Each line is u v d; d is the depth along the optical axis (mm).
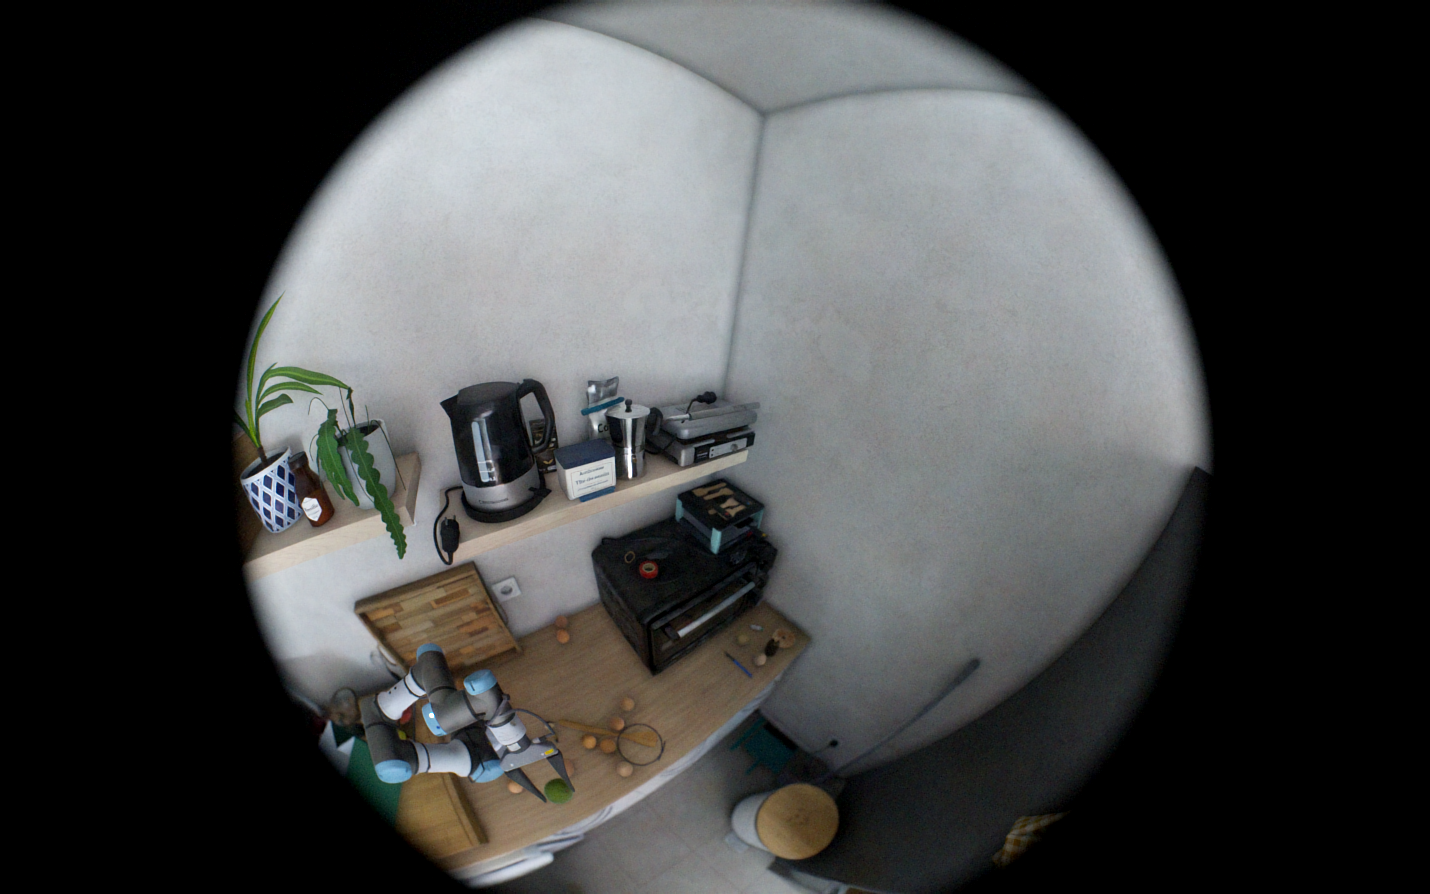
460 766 287
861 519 780
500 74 164
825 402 778
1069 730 188
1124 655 165
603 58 251
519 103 239
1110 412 275
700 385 961
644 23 184
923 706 699
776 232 717
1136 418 228
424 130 154
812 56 272
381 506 271
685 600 763
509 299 476
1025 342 387
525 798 385
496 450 441
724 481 1079
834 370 734
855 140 453
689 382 924
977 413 505
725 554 917
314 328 189
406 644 488
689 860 645
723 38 246
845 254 610
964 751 458
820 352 748
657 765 573
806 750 1212
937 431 582
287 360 157
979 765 356
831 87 372
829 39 204
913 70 215
